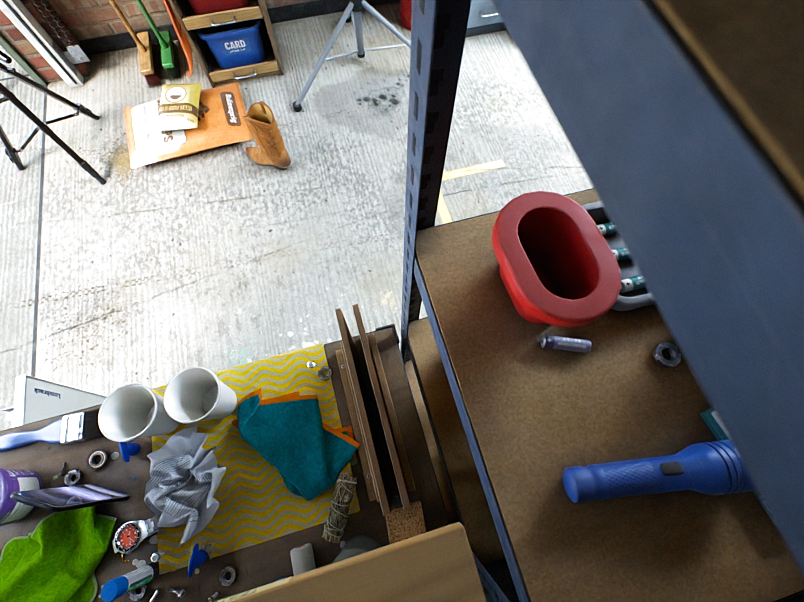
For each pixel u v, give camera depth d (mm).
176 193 1980
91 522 656
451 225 482
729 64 80
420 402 1128
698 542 365
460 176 2042
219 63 2182
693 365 101
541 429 399
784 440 82
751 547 364
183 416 657
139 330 1726
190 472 694
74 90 2212
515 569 364
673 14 85
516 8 137
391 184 2019
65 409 968
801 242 70
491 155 2094
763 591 352
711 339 94
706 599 349
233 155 2069
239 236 1899
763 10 86
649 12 88
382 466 603
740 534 368
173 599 640
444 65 280
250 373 768
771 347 80
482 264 463
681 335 102
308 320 1753
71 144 2079
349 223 1933
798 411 78
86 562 641
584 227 379
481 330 435
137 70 2274
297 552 637
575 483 355
